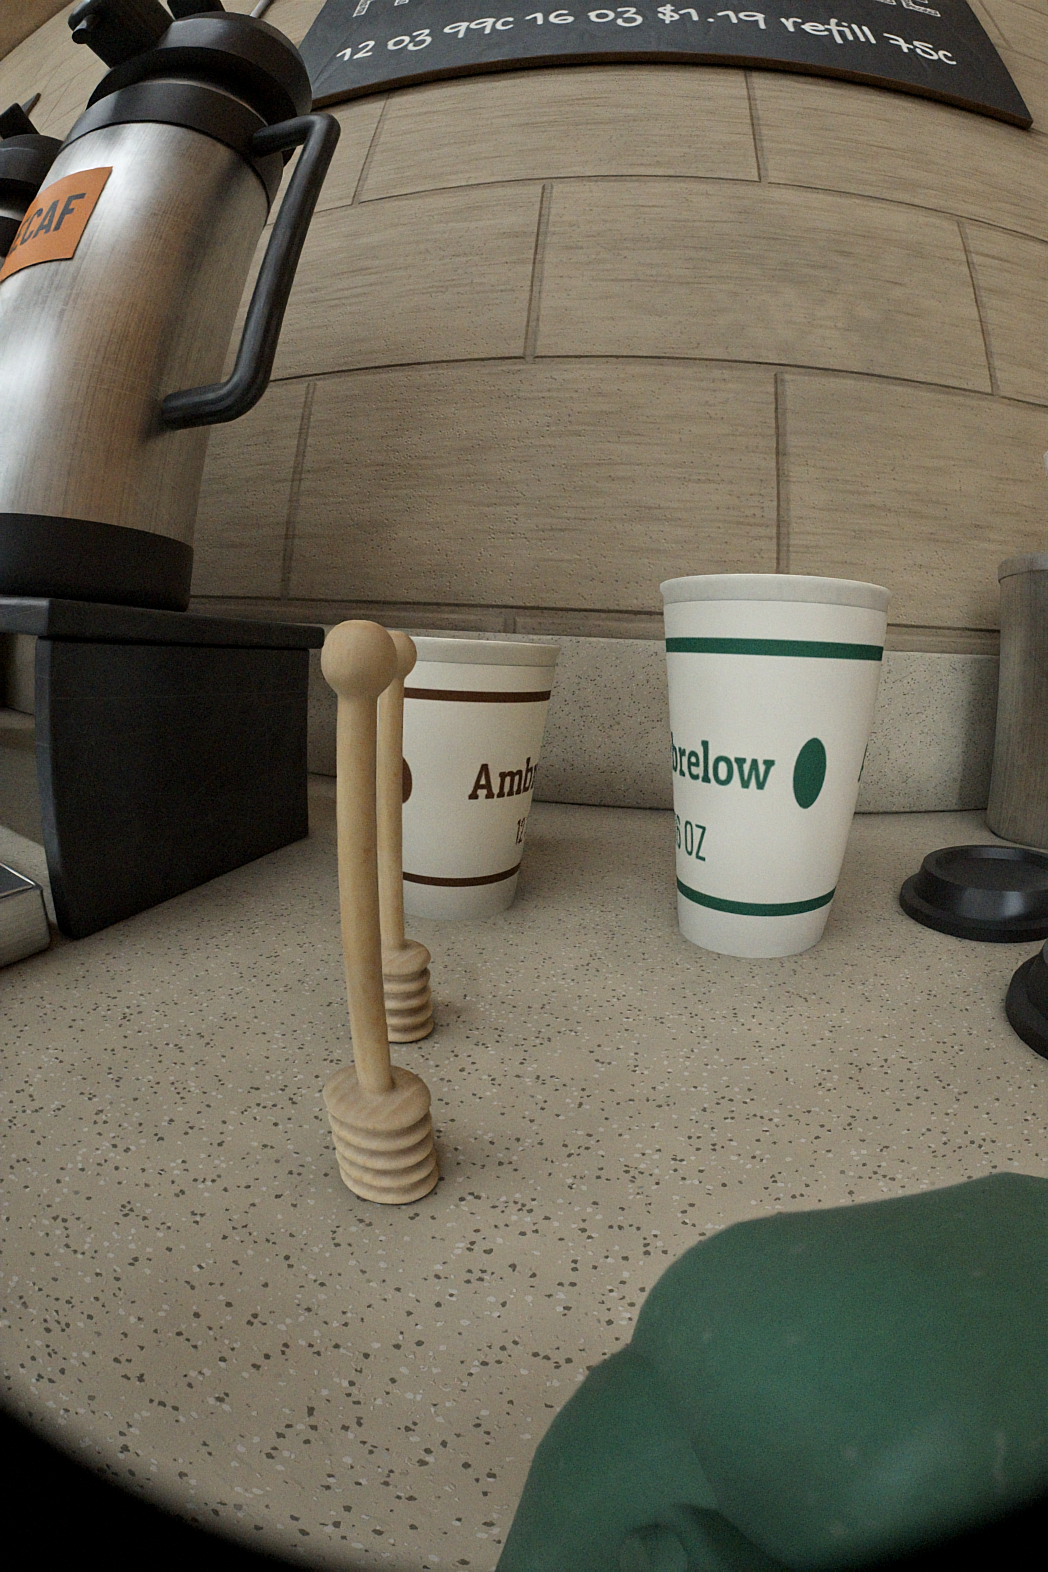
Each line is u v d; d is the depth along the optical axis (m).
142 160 0.186
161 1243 0.052
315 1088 0.116
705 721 0.219
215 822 0.239
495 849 0.243
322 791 0.430
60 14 0.769
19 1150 0.053
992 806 0.364
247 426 0.525
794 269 0.479
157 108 0.182
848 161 0.478
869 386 0.470
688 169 0.493
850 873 0.306
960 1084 0.117
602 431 0.490
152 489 0.230
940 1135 0.099
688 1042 0.156
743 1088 0.131
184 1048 0.116
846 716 0.209
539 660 0.249
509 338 0.501
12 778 0.295
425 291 0.512
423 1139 0.092
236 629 0.253
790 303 0.479
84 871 0.157
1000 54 0.460
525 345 0.499
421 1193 0.086
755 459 0.477
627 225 0.496
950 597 0.457
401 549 0.502
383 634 0.095
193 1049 0.117
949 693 0.435
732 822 0.213
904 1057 0.136
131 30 0.154
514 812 0.249
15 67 0.764
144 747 0.196
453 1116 0.116
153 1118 0.085
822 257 0.477
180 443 0.245
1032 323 0.454
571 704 0.464
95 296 0.187
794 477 0.474
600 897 0.276
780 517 0.474
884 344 0.469
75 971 0.130
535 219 0.505
